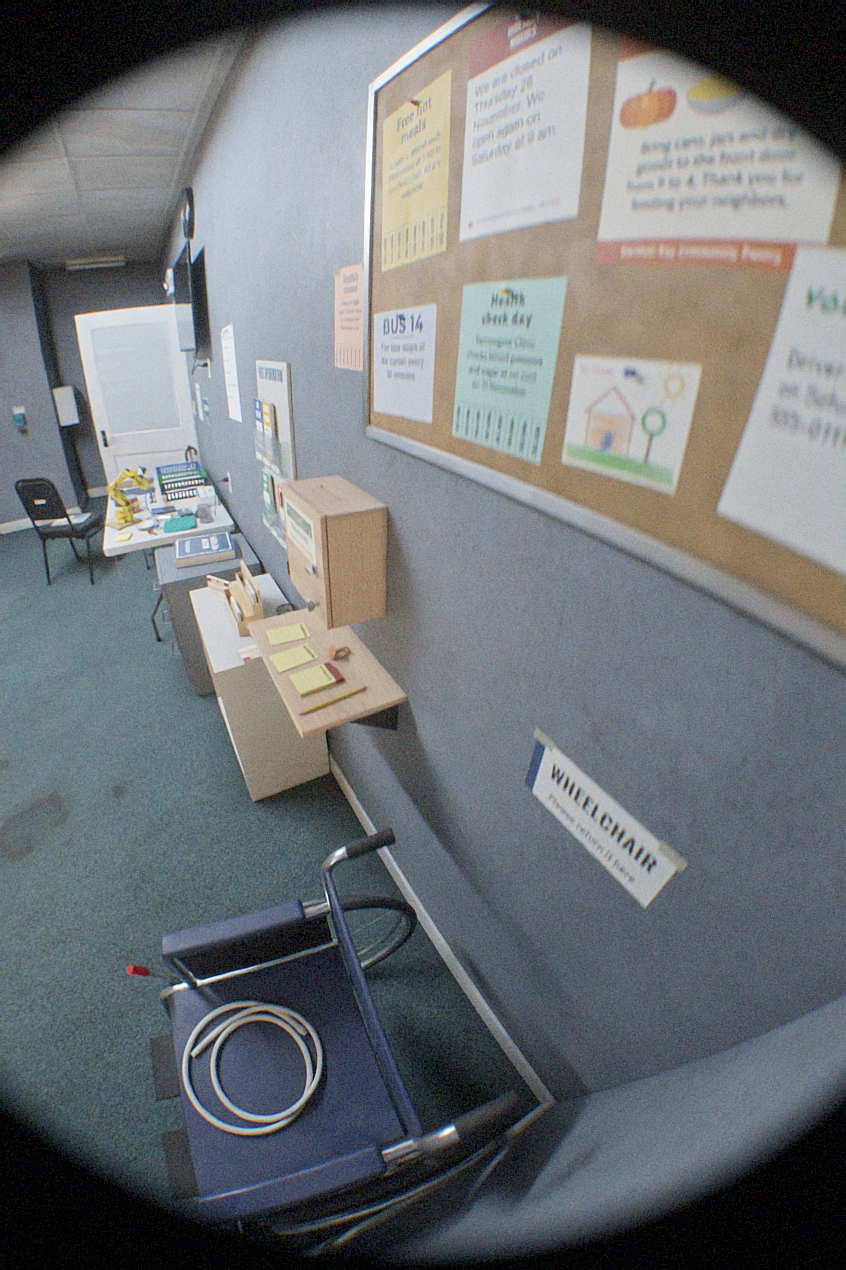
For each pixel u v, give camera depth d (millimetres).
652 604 445
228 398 2040
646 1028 585
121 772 1892
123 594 3208
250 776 1754
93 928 1312
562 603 558
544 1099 970
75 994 1119
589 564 504
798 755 342
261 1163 585
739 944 422
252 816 1779
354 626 1250
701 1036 486
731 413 315
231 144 1200
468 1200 551
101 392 3227
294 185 873
